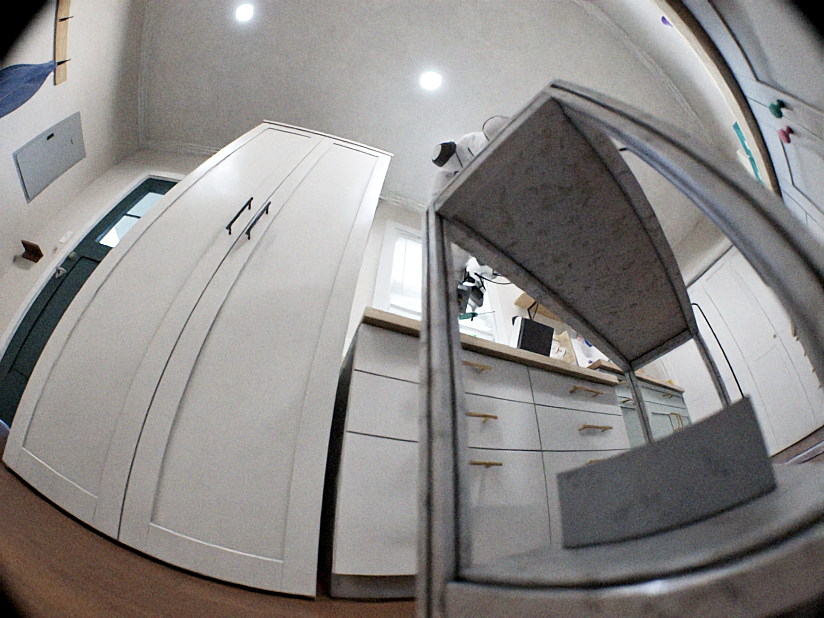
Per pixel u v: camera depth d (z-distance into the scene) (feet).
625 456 0.827
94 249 3.272
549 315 7.752
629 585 0.329
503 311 7.052
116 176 4.280
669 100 4.478
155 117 4.772
